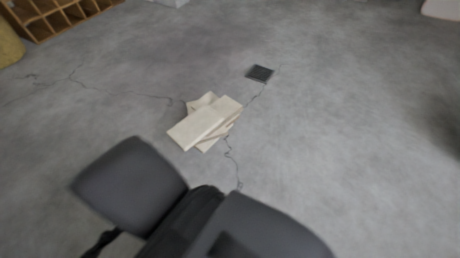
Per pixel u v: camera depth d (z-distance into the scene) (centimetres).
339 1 150.2
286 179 70.2
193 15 140.8
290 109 88.9
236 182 69.8
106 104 92.3
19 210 65.4
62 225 62.6
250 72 103.9
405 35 122.1
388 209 63.9
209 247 18.5
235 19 136.6
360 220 62.2
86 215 64.2
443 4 128.1
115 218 17.8
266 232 19.0
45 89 98.8
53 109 91.0
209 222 19.8
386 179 69.7
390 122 84.0
